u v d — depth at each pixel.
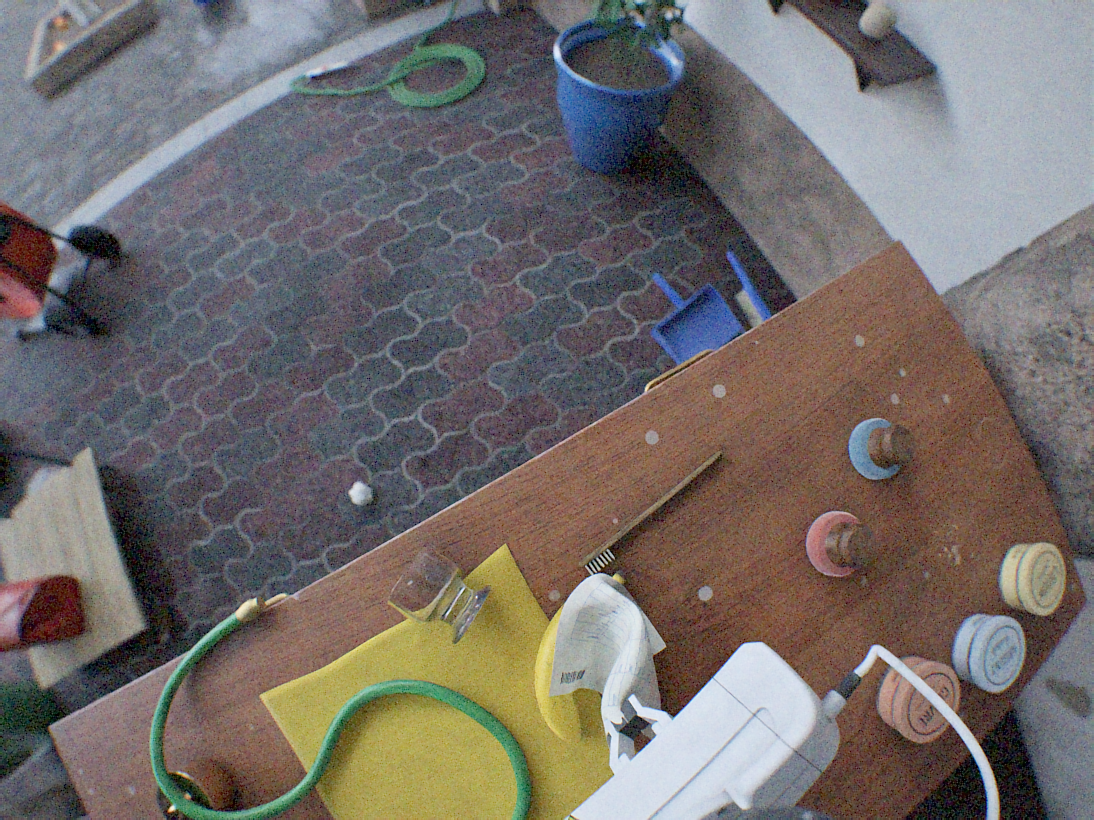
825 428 0.409
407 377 1.247
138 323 1.286
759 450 0.404
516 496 0.395
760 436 0.407
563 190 1.379
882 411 0.413
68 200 1.424
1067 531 0.419
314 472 1.191
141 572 1.116
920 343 0.430
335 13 1.619
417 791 0.337
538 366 1.255
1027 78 0.445
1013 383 0.436
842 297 0.439
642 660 0.302
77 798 0.820
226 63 1.560
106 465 1.129
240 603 1.110
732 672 0.229
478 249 1.329
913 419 0.412
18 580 0.963
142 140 1.472
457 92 1.455
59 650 0.927
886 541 0.386
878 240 0.913
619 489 0.397
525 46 1.535
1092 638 0.699
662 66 1.088
